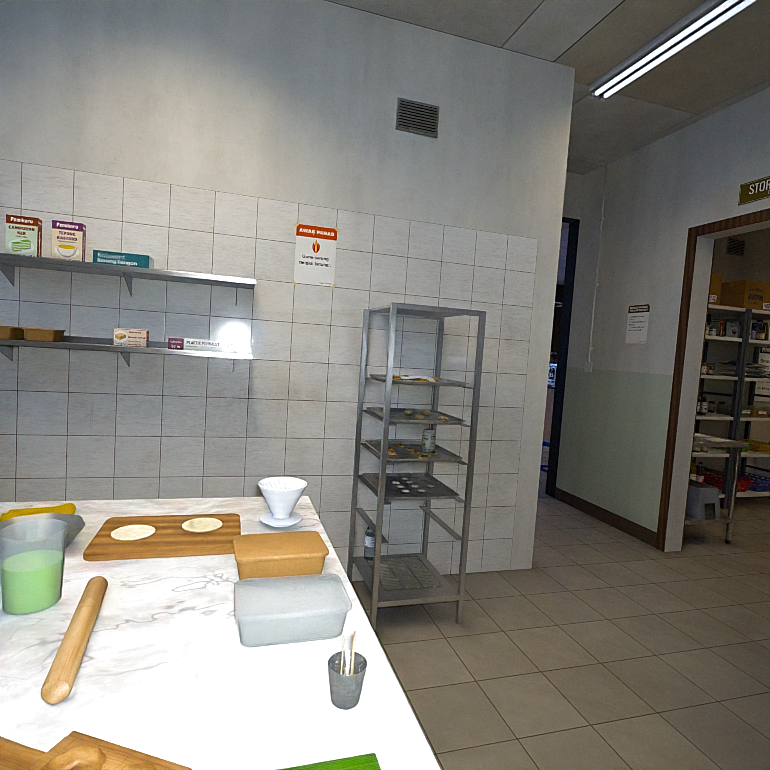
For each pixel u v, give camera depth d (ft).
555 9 7.937
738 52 8.698
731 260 16.691
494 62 9.003
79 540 3.473
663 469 11.590
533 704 6.111
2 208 7.058
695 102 10.407
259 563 2.985
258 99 7.912
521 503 9.914
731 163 10.363
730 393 17.153
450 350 9.209
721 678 6.880
